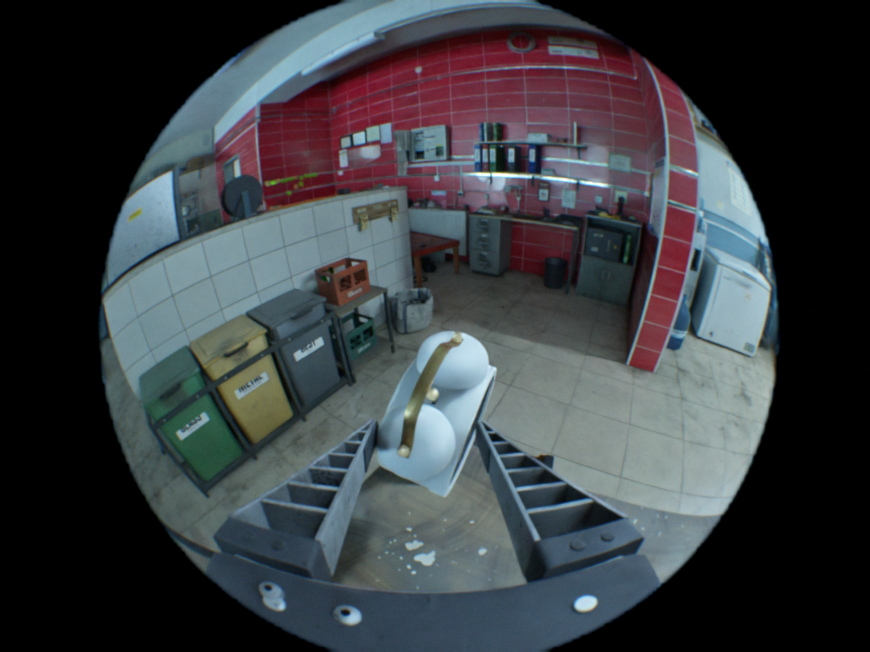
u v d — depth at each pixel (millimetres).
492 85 2666
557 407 1635
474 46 2439
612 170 2481
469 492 384
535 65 2262
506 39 2194
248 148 3427
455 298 3007
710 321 1966
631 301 2593
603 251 2617
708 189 1856
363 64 3247
